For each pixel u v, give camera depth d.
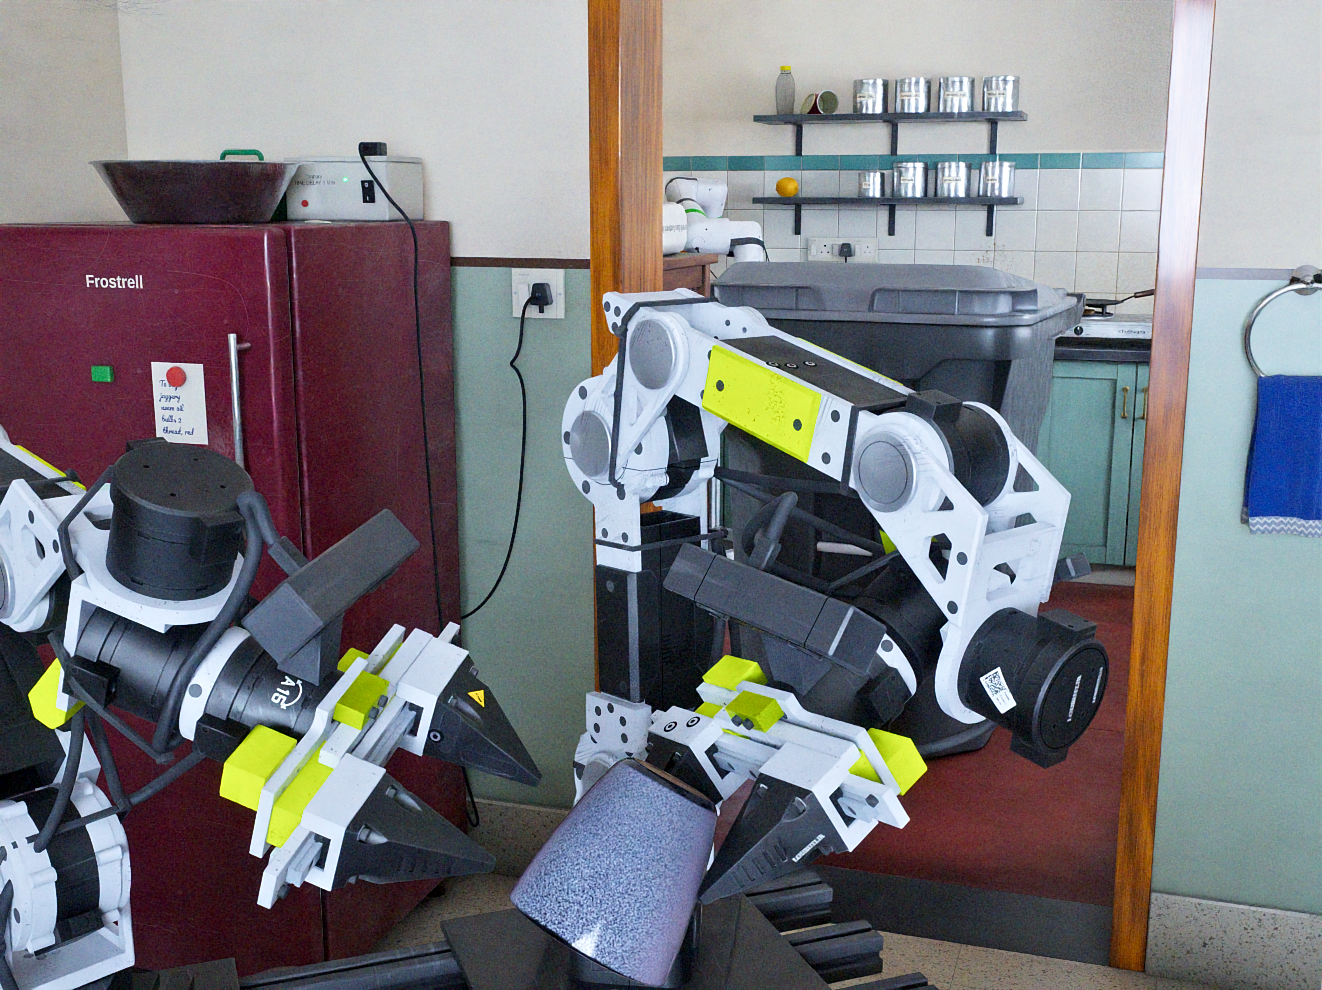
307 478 2.208
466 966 1.015
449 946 1.051
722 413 0.821
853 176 5.615
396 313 2.435
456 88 2.620
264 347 2.109
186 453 0.682
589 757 0.970
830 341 3.260
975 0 5.357
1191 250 2.285
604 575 0.923
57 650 0.682
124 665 0.683
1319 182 2.213
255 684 0.683
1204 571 2.376
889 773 0.692
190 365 2.154
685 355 0.839
